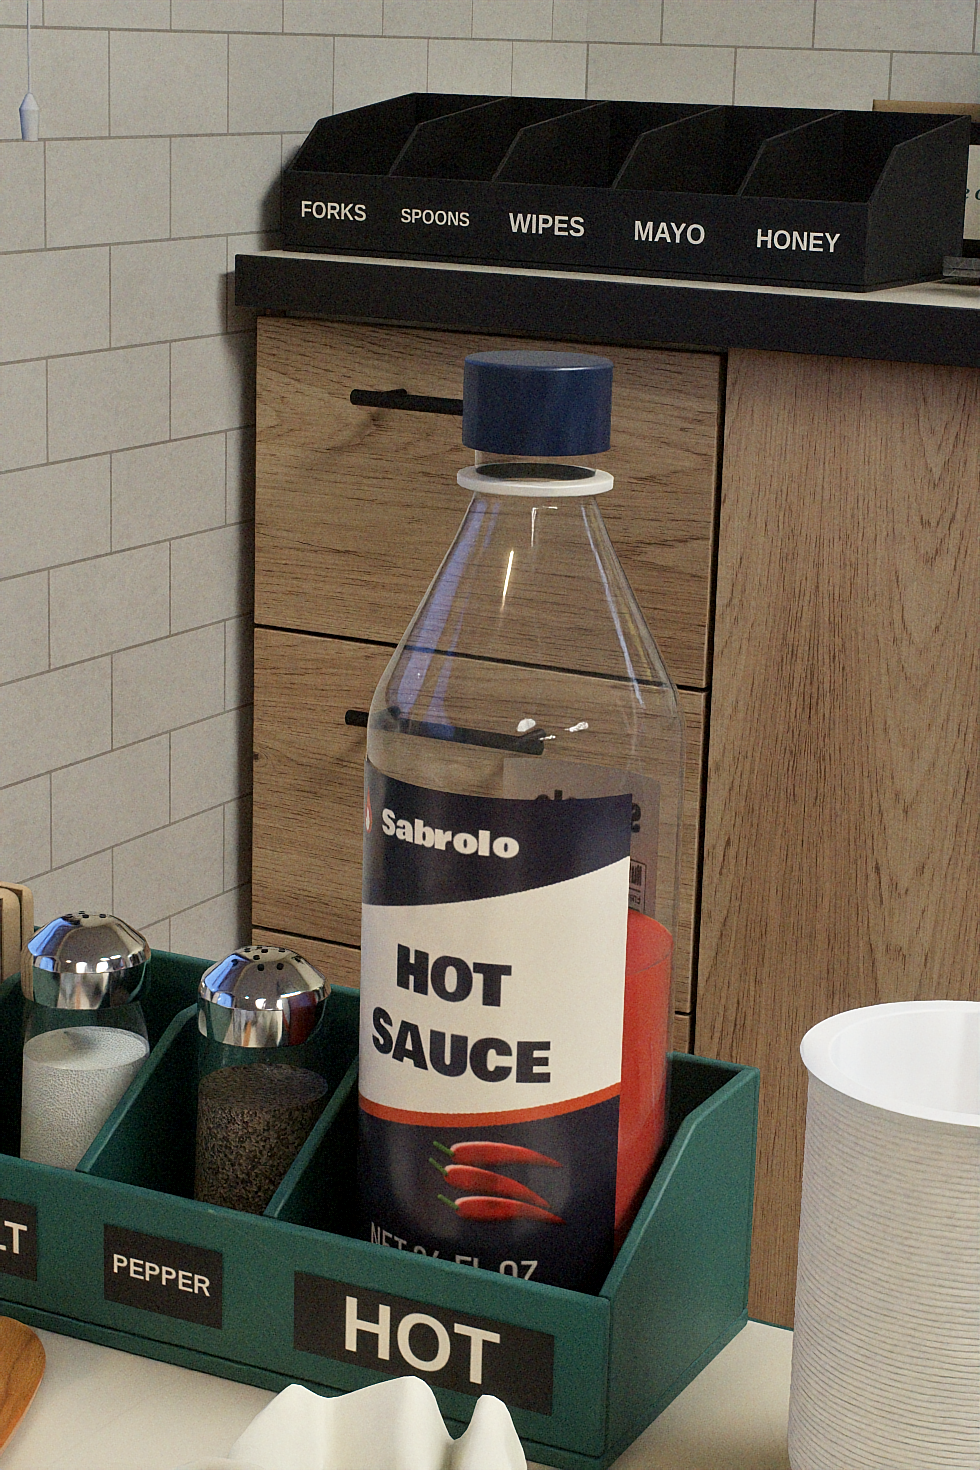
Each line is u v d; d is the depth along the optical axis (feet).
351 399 6.935
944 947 6.619
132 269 6.825
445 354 6.948
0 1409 2.146
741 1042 6.930
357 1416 1.951
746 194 6.621
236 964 2.302
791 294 6.405
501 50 8.269
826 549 6.564
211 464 7.241
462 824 2.067
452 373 6.949
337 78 7.510
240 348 7.283
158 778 7.228
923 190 6.720
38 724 6.748
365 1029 2.187
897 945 6.676
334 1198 2.285
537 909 2.074
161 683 7.180
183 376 7.076
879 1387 1.911
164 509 7.084
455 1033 2.107
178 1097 2.389
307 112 7.406
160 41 6.796
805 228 6.513
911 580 6.478
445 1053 2.114
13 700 6.649
